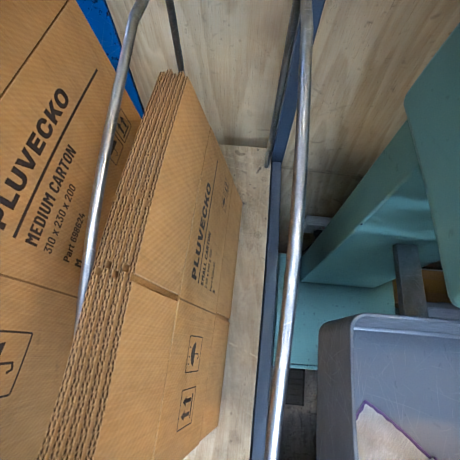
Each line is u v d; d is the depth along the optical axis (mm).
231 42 426
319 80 470
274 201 534
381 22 369
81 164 316
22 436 247
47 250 271
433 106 216
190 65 475
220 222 384
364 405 339
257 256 477
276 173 561
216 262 366
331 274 655
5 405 229
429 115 220
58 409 150
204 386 318
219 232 379
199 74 491
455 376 351
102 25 417
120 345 171
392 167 312
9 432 234
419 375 352
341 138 597
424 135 225
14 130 226
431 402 339
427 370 355
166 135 242
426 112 224
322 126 573
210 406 339
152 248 213
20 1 227
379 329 378
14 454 241
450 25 365
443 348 366
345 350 279
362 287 743
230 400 384
